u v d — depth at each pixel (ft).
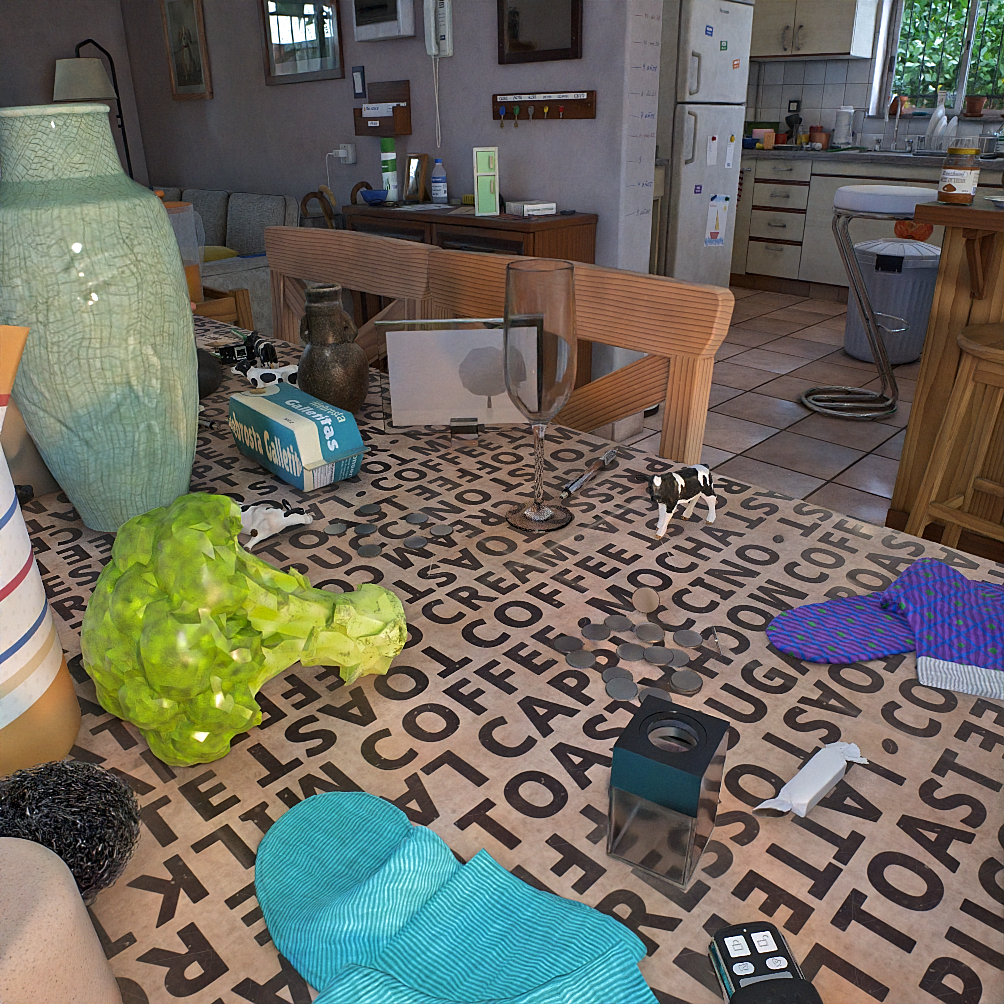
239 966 1.085
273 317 4.974
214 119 13.593
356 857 1.243
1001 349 5.320
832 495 8.291
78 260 1.853
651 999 1.023
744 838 1.274
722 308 2.836
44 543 2.216
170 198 13.324
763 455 9.282
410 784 1.395
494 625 1.830
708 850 1.255
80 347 1.925
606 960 1.043
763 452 9.363
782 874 1.209
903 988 1.034
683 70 12.736
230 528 1.381
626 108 8.065
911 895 1.165
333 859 1.240
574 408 3.435
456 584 1.992
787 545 2.140
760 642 1.752
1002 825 1.275
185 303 2.132
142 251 1.951
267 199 11.378
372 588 1.623
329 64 10.981
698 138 13.443
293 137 12.157
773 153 16.459
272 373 3.137
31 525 2.318
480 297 3.613
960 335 5.712
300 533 2.248
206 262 10.373
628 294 3.073
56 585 2.010
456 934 1.110
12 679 1.316
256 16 11.836
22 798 1.199
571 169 8.767
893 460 9.100
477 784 1.393
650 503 2.384
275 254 4.793
